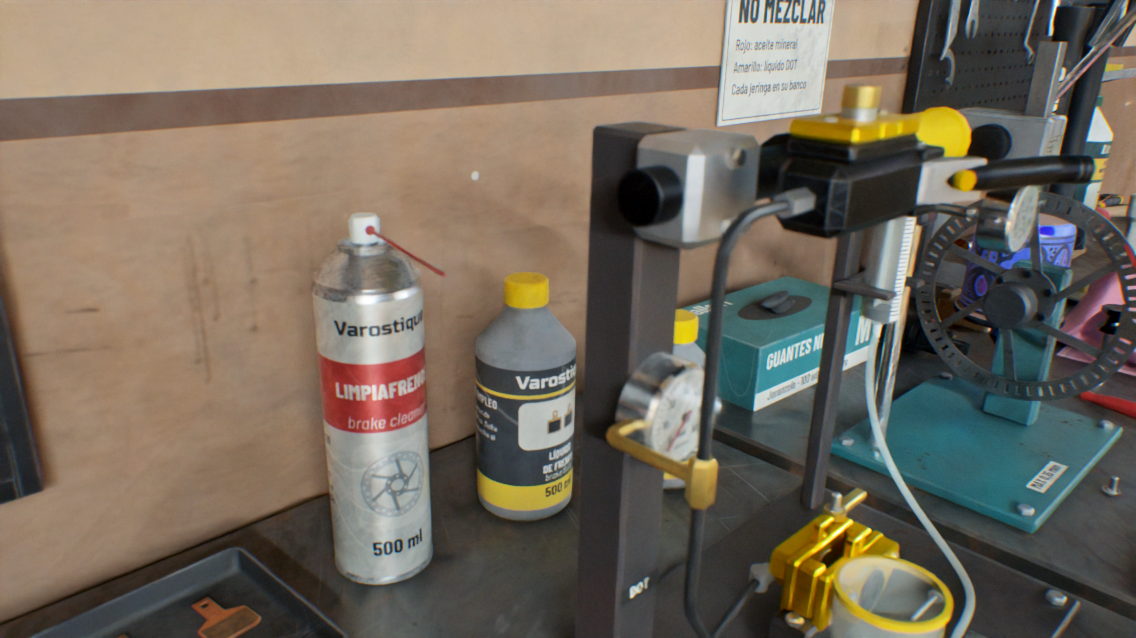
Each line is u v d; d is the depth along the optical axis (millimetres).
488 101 681
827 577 464
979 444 737
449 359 726
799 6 943
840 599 381
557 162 753
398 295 495
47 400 510
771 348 797
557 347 590
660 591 544
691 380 367
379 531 541
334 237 616
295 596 511
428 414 726
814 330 841
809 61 988
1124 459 738
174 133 520
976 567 575
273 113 560
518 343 583
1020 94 1447
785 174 321
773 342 798
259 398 609
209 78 525
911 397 824
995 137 1025
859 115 324
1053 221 895
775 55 936
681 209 317
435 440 740
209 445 592
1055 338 745
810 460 625
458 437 759
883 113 342
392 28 604
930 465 700
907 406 805
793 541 495
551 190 757
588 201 795
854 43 1056
